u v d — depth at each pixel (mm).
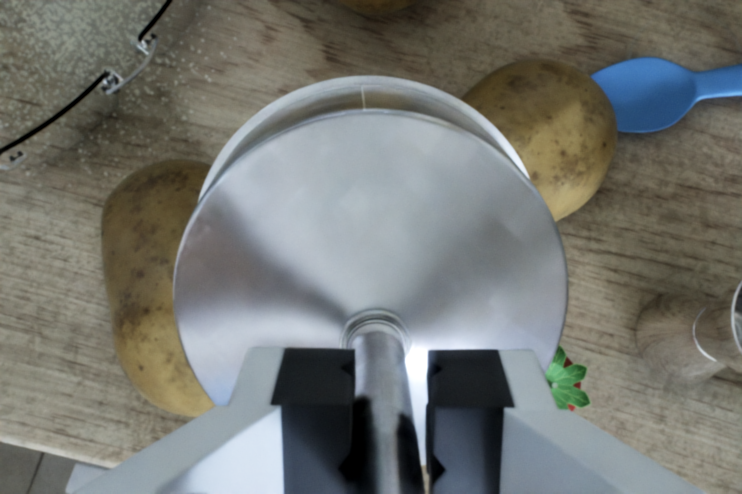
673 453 337
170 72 353
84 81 350
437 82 360
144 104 350
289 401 92
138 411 328
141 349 266
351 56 359
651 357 337
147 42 332
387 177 132
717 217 355
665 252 351
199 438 84
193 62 355
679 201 356
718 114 364
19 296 333
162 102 351
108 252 275
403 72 360
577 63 365
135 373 272
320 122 133
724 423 340
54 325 332
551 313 146
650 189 356
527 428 87
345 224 132
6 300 333
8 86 348
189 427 86
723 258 352
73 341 331
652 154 359
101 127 347
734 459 338
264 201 134
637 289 348
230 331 141
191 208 273
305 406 92
